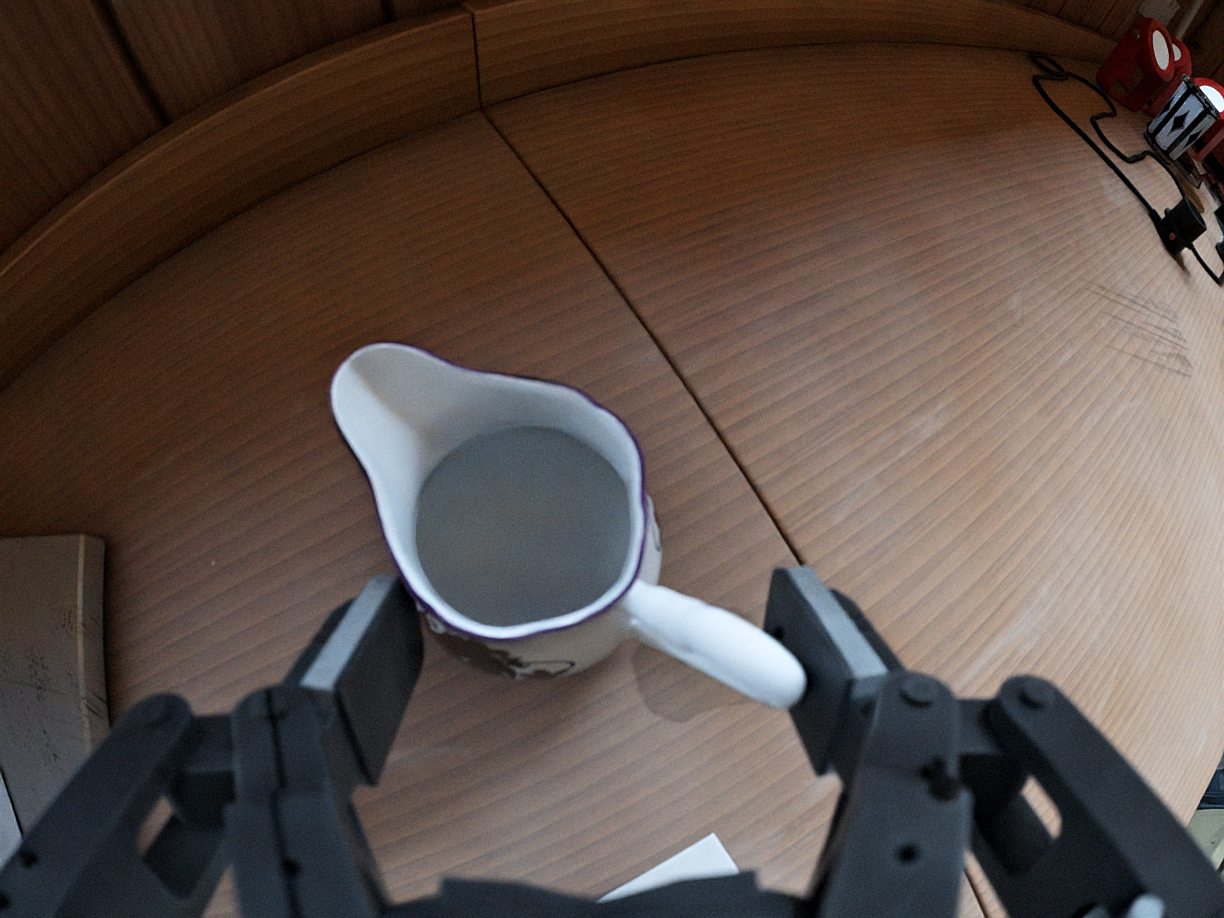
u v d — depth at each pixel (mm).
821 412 203
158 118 157
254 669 158
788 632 94
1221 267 325
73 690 128
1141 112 440
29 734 117
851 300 222
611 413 106
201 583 165
